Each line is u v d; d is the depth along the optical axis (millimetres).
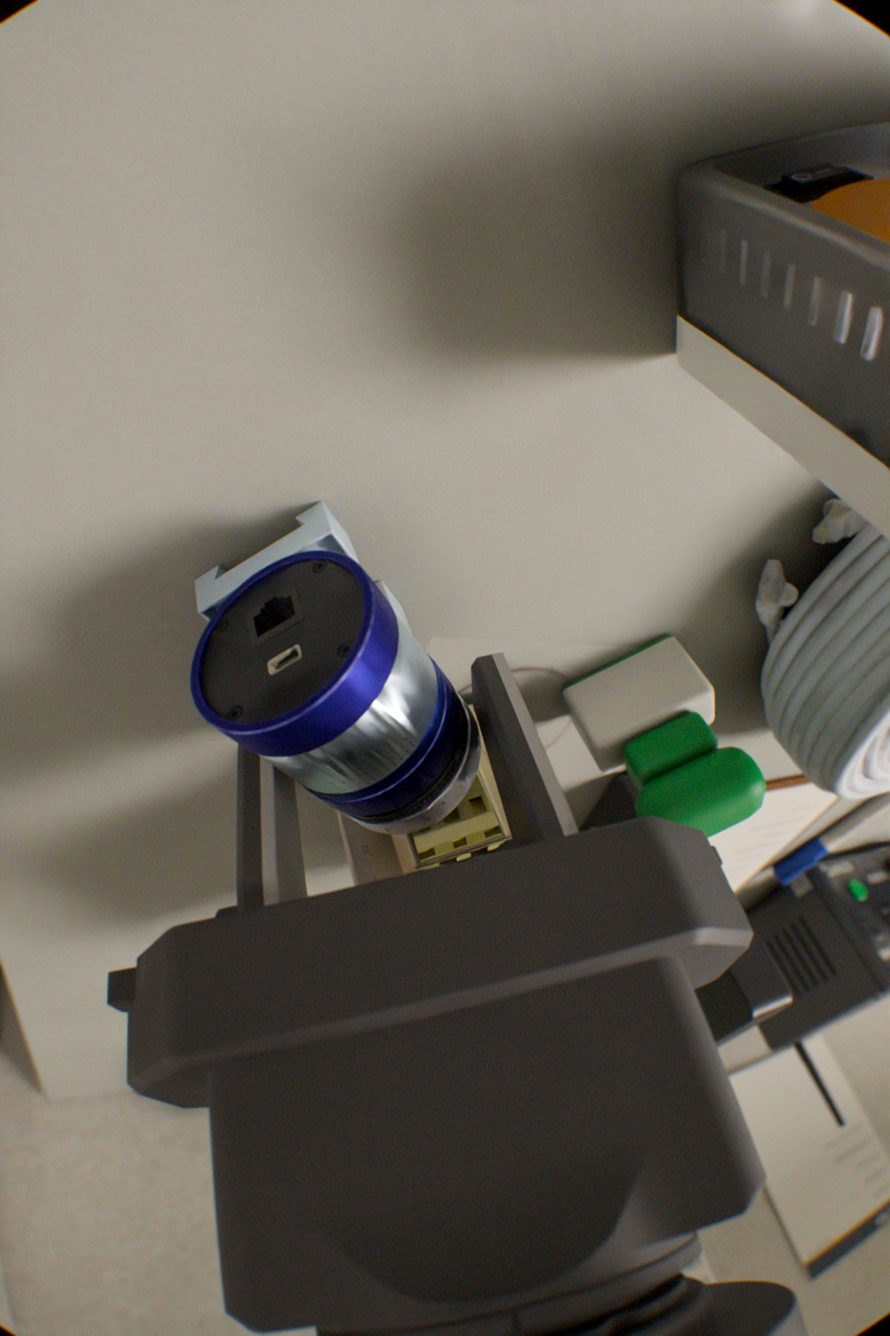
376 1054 103
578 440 168
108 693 180
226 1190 92
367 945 112
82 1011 330
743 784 202
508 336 142
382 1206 89
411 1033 105
